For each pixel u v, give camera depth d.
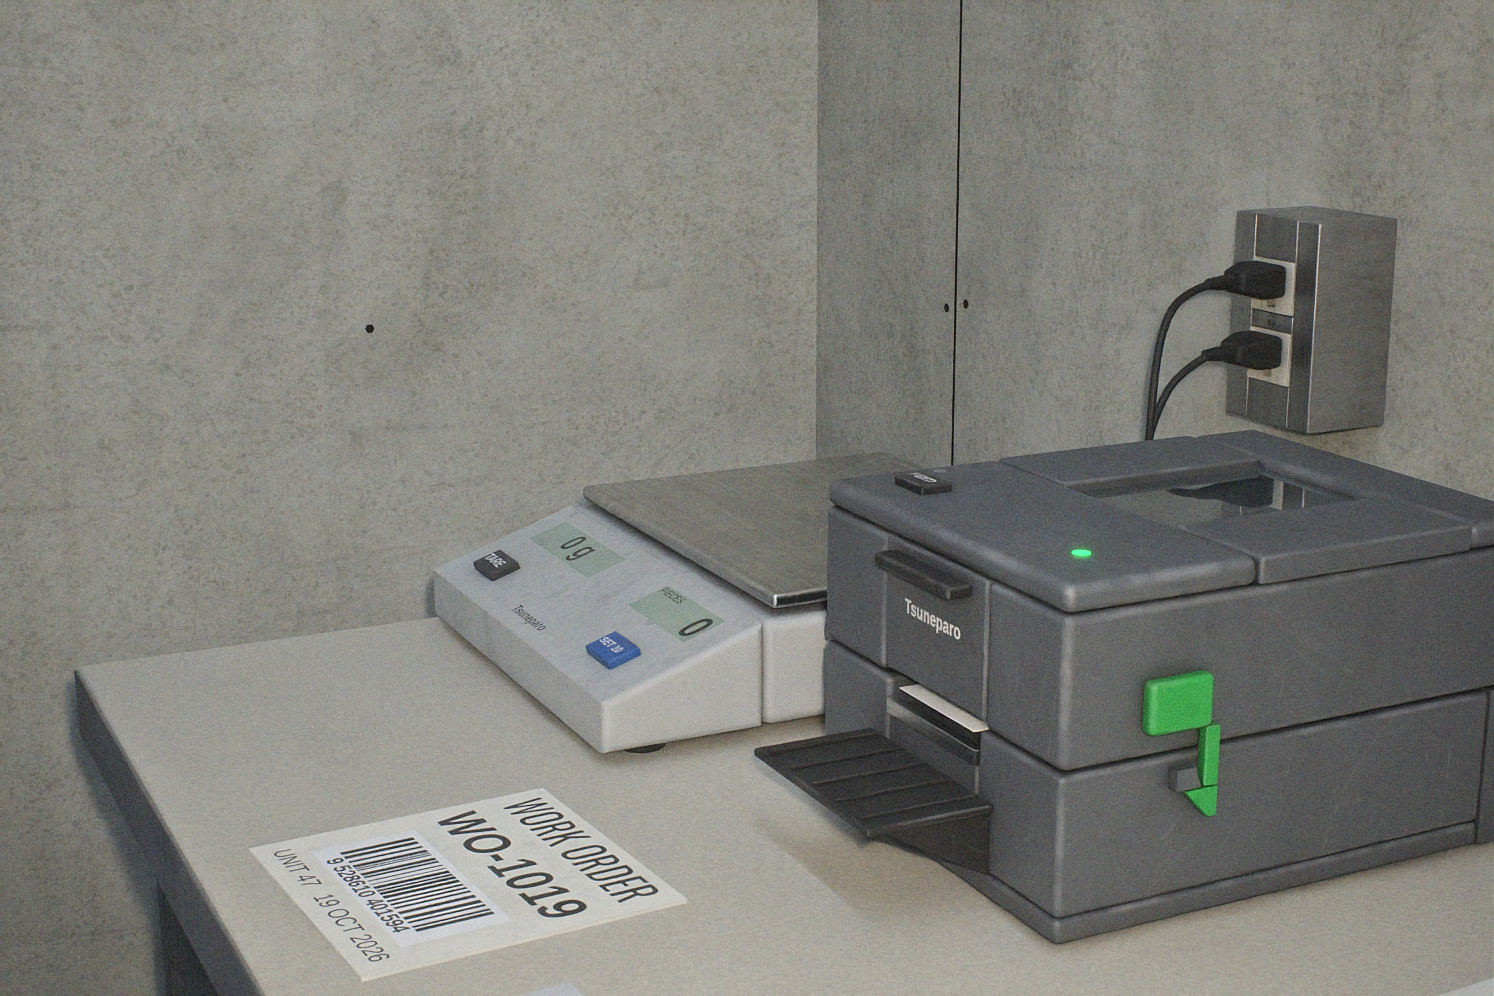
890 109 1.636
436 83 1.598
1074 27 1.408
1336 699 0.859
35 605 1.552
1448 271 1.128
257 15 1.529
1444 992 0.794
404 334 1.630
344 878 0.894
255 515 1.610
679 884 0.893
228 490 1.597
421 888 0.885
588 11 1.637
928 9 1.570
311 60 1.553
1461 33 1.100
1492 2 1.078
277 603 1.633
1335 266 1.145
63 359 1.522
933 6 1.563
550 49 1.631
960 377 1.587
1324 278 1.144
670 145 1.692
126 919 1.635
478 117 1.618
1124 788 0.820
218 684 1.140
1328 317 1.151
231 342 1.573
